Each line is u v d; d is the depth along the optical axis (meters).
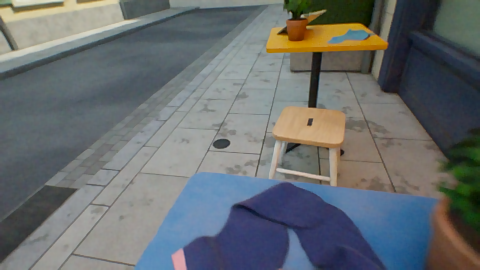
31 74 3.946
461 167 0.212
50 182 1.666
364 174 1.516
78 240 1.263
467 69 1.378
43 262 1.174
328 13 2.708
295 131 1.146
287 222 0.369
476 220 0.189
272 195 0.412
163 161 1.771
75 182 1.647
